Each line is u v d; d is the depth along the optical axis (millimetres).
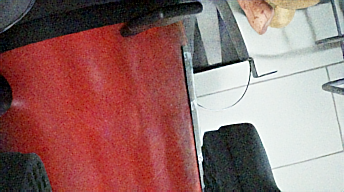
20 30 241
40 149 251
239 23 533
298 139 538
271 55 533
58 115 247
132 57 257
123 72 254
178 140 279
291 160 541
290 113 537
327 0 523
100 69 249
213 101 542
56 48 243
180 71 286
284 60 532
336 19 478
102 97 250
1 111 242
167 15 212
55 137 249
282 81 534
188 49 304
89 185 254
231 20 426
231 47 418
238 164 88
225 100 541
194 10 220
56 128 248
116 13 252
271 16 272
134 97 258
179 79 284
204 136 103
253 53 534
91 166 253
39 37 241
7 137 256
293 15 490
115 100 253
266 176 86
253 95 538
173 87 278
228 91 540
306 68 531
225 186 84
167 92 273
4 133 256
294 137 538
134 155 259
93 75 248
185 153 284
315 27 527
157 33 269
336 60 528
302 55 530
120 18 253
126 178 258
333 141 535
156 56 267
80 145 250
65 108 247
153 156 266
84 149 251
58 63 243
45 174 109
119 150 256
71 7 232
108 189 256
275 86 536
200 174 299
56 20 241
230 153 91
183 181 281
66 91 246
